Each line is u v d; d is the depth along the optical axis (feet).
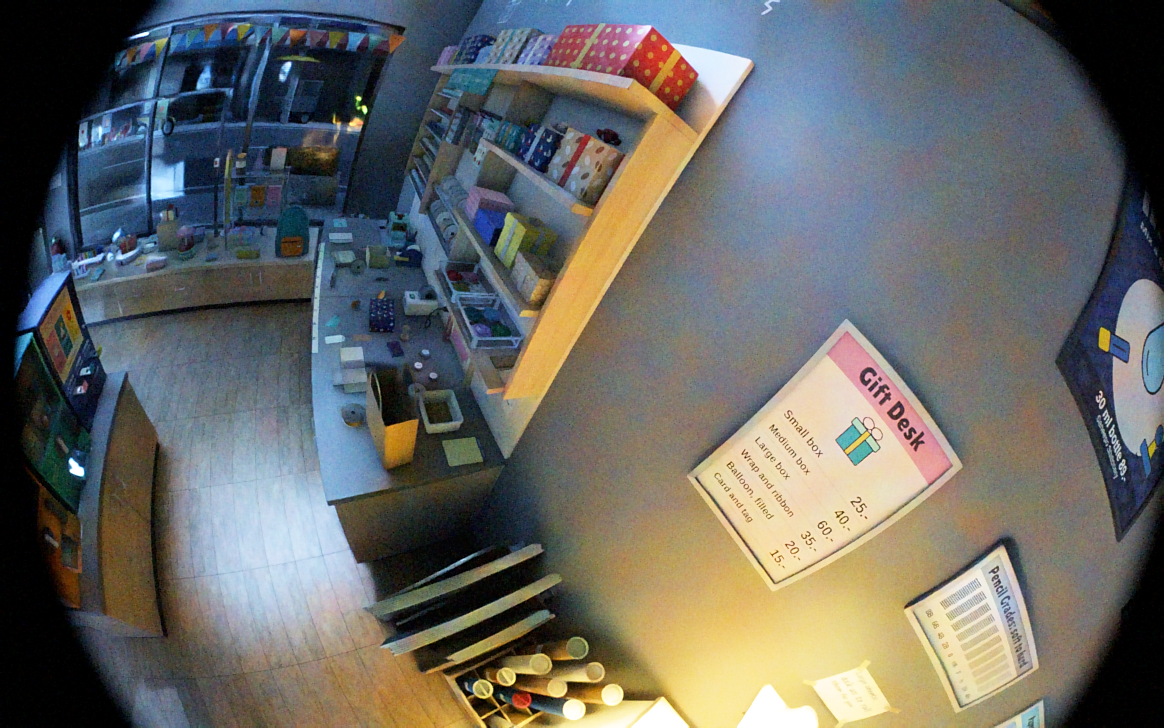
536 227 2.592
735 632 1.996
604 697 2.457
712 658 2.135
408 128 6.714
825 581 1.544
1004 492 0.753
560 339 2.754
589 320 2.830
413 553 4.802
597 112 2.376
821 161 1.373
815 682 1.453
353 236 5.393
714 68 1.577
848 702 1.208
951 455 1.017
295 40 2.551
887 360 1.309
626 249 2.350
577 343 2.961
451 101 5.000
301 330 6.348
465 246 3.696
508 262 2.668
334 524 4.276
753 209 1.743
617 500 2.786
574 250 2.124
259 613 2.385
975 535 0.860
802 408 1.666
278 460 4.258
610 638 3.047
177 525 2.029
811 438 1.633
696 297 2.111
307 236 5.783
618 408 2.688
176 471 2.479
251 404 4.442
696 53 1.628
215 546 2.460
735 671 1.968
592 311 2.708
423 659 3.453
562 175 2.069
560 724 2.800
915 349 1.186
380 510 3.104
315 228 6.953
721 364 2.035
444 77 4.573
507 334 3.333
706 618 2.188
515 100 2.577
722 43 1.549
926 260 1.070
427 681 3.294
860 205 1.279
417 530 4.105
